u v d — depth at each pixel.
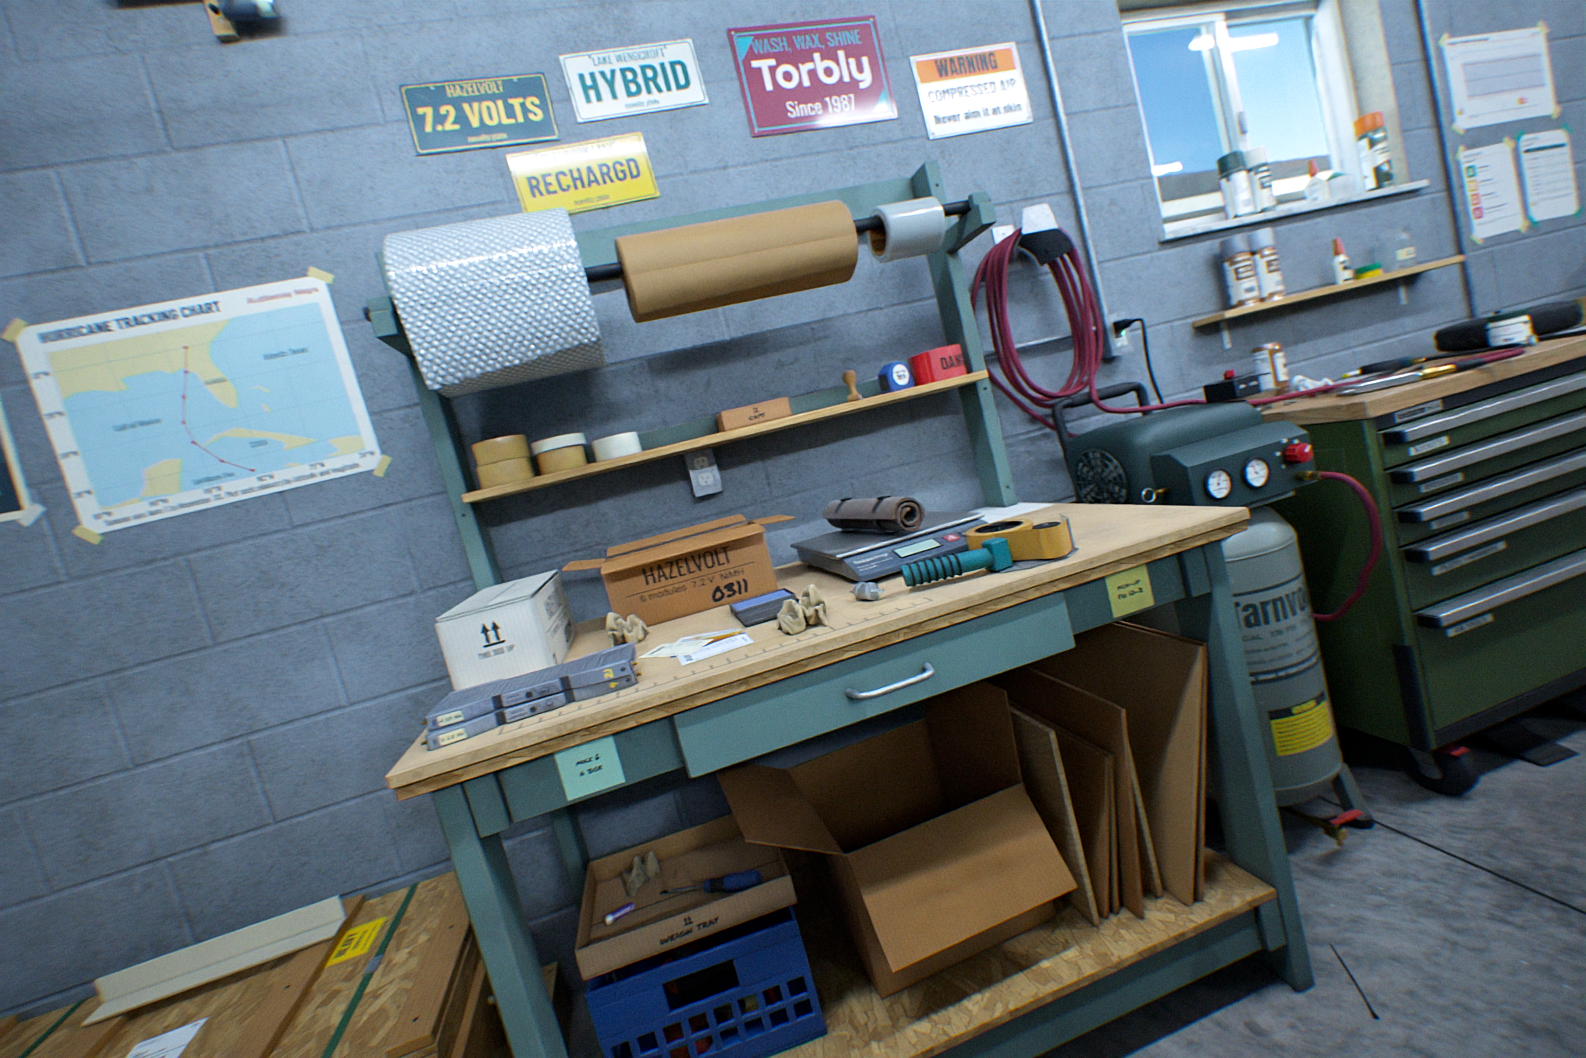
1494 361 1.349
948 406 1.653
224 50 1.310
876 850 1.034
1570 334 1.508
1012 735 1.104
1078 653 1.350
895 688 0.866
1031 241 1.638
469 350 1.075
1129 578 1.012
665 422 1.509
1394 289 1.948
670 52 1.489
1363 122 1.941
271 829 1.356
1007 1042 0.985
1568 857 1.213
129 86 1.278
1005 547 0.981
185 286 1.305
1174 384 1.792
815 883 1.364
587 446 1.429
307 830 1.370
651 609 1.219
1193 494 1.247
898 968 0.949
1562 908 1.120
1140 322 1.618
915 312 1.630
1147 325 1.769
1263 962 1.143
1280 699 1.302
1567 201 2.081
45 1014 1.207
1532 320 1.625
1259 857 1.089
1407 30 1.935
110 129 1.273
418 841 1.415
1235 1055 1.017
